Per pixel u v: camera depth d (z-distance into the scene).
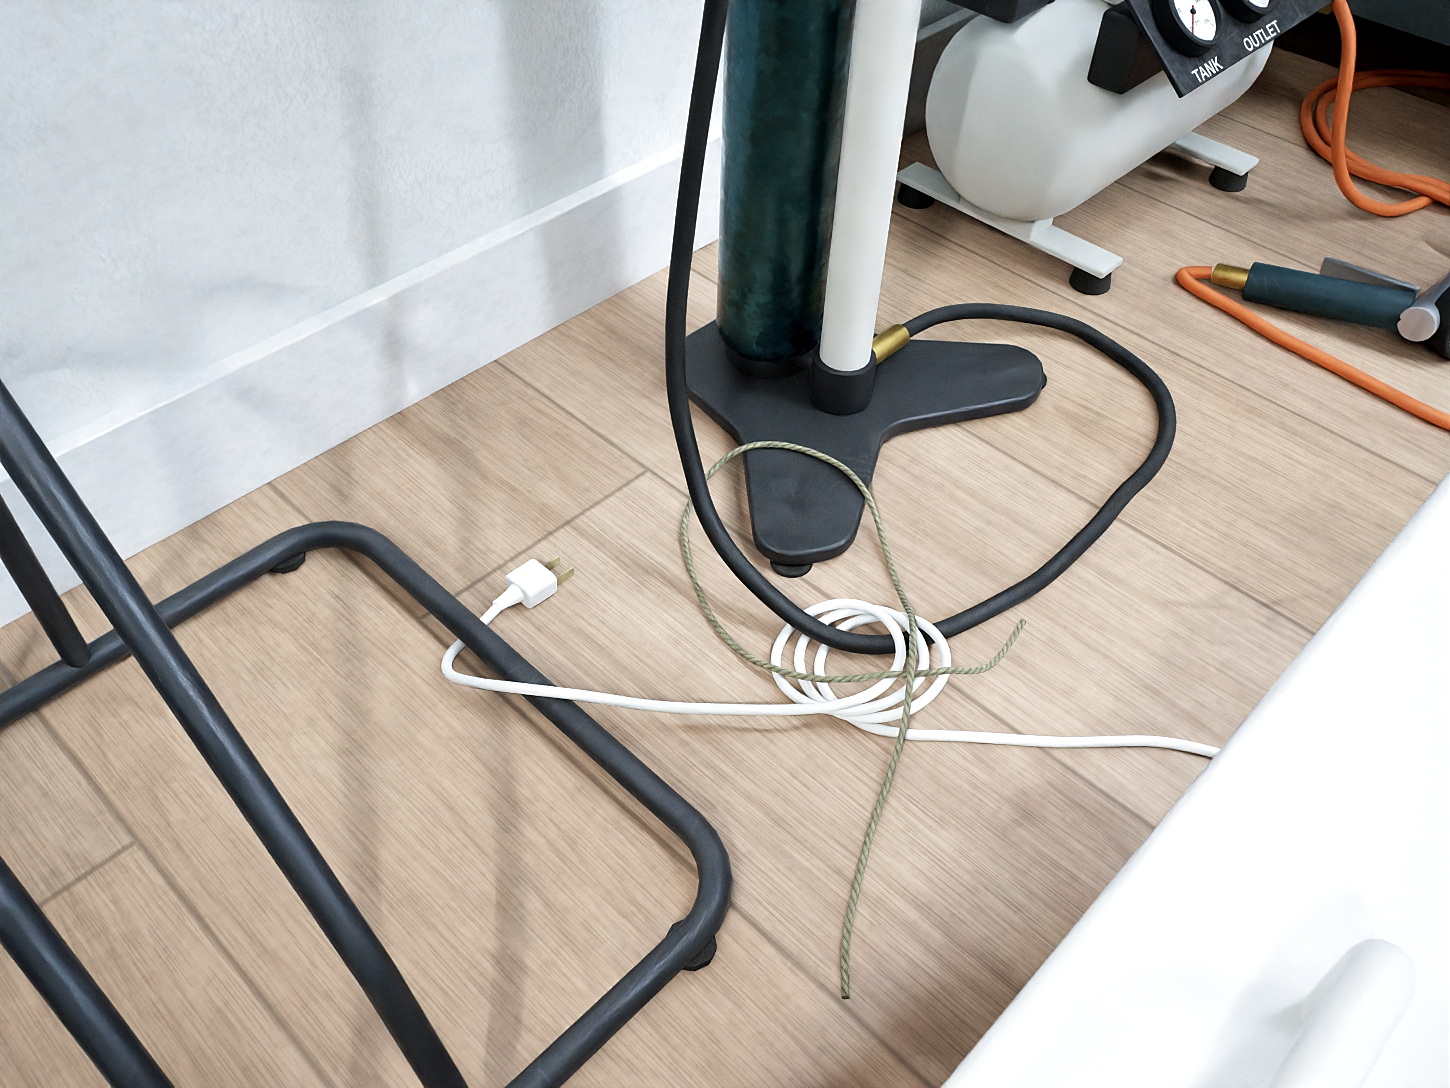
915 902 0.582
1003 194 0.896
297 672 0.665
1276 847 0.279
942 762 0.637
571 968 0.554
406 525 0.744
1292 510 0.776
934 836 0.607
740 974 0.555
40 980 0.382
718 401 0.809
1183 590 0.726
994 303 0.923
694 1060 0.528
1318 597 0.725
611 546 0.737
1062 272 0.954
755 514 0.737
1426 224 1.019
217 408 0.708
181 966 0.550
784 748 0.640
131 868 0.582
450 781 0.620
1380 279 0.916
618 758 0.608
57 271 0.611
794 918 0.574
